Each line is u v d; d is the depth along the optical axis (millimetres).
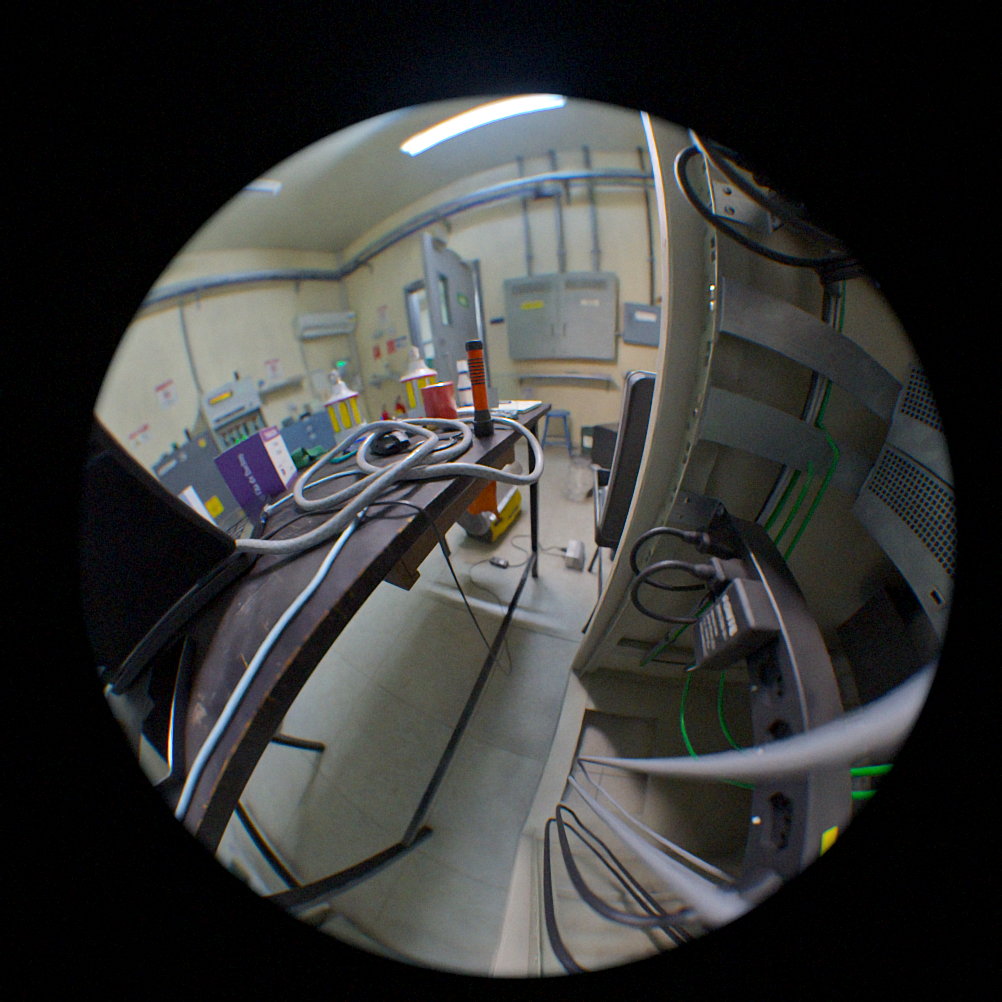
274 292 801
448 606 962
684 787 290
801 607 81
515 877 115
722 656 105
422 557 292
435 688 684
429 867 201
